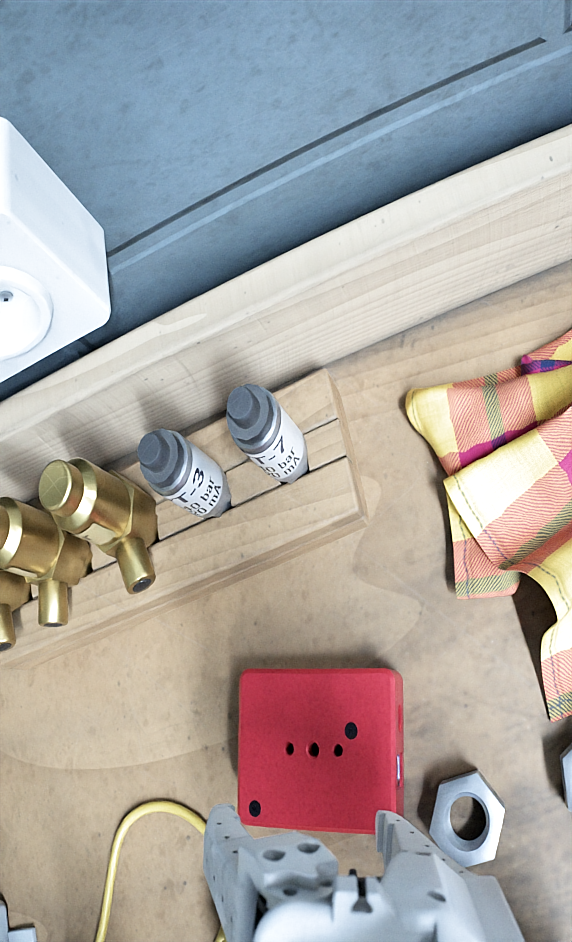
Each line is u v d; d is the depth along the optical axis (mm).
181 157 252
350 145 268
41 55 199
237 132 248
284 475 301
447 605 314
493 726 296
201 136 246
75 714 367
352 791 283
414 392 325
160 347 310
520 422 302
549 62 250
